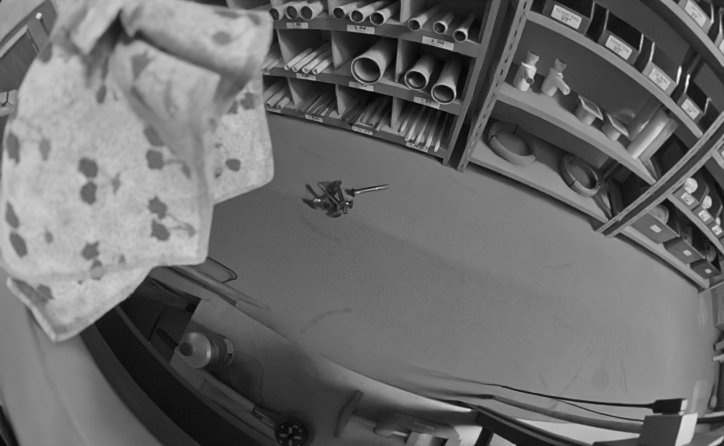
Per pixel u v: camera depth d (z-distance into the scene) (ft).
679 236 2.072
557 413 1.145
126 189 0.202
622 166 2.953
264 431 1.610
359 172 3.708
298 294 2.828
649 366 1.897
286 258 3.048
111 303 0.222
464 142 4.070
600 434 1.280
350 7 2.281
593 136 2.133
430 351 2.503
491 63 3.072
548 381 2.181
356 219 3.321
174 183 0.237
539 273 2.908
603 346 2.278
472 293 2.821
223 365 1.822
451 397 2.224
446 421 1.684
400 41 2.447
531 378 2.236
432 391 2.273
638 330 2.271
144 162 0.207
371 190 3.477
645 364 1.941
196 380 1.785
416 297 2.817
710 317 1.823
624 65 1.259
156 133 0.193
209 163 0.216
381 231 3.236
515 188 3.601
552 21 1.409
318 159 3.843
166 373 0.450
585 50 2.084
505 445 1.484
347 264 3.019
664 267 2.745
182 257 0.294
